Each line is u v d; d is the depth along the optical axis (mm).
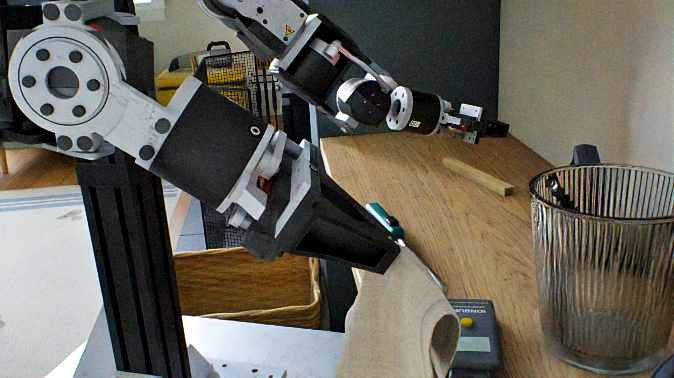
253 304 1846
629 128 914
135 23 363
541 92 1211
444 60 1415
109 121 328
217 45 3931
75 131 328
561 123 1136
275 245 292
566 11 1079
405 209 1024
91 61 315
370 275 394
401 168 1213
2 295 2172
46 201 3018
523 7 1263
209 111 343
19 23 363
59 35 313
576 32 1050
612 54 943
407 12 1374
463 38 1403
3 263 2409
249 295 1836
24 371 1755
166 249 762
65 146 337
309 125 1975
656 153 853
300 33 785
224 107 350
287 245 340
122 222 713
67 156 3733
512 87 1360
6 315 2045
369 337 410
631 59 894
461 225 953
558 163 1163
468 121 821
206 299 1828
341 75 824
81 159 692
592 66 1006
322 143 1400
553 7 1128
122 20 361
